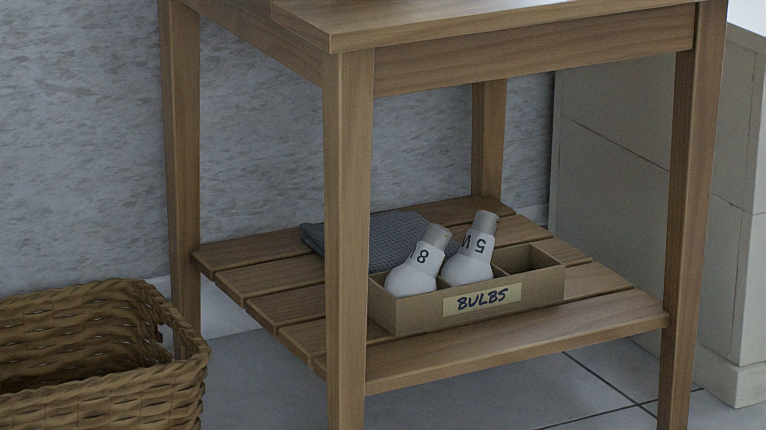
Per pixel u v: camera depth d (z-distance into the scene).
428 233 2.160
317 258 2.330
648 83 2.389
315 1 1.926
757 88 2.204
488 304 2.173
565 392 2.367
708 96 2.095
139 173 2.384
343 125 1.889
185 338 2.170
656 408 2.331
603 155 2.502
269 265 2.309
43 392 2.025
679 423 2.241
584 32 1.995
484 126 2.493
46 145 2.313
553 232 2.640
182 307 2.370
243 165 2.449
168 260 2.443
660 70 2.363
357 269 1.954
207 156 2.421
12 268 2.344
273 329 2.161
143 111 2.359
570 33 1.987
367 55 1.875
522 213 2.666
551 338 2.131
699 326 2.377
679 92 2.106
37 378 2.281
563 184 2.598
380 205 2.567
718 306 2.336
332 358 1.996
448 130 2.579
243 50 2.396
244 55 2.399
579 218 2.577
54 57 2.281
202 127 2.404
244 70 2.406
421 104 2.546
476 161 2.524
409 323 2.130
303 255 2.351
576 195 2.574
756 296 2.295
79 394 2.045
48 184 2.331
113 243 2.398
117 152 2.360
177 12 2.233
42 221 2.343
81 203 2.360
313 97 2.465
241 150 2.441
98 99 2.325
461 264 2.175
